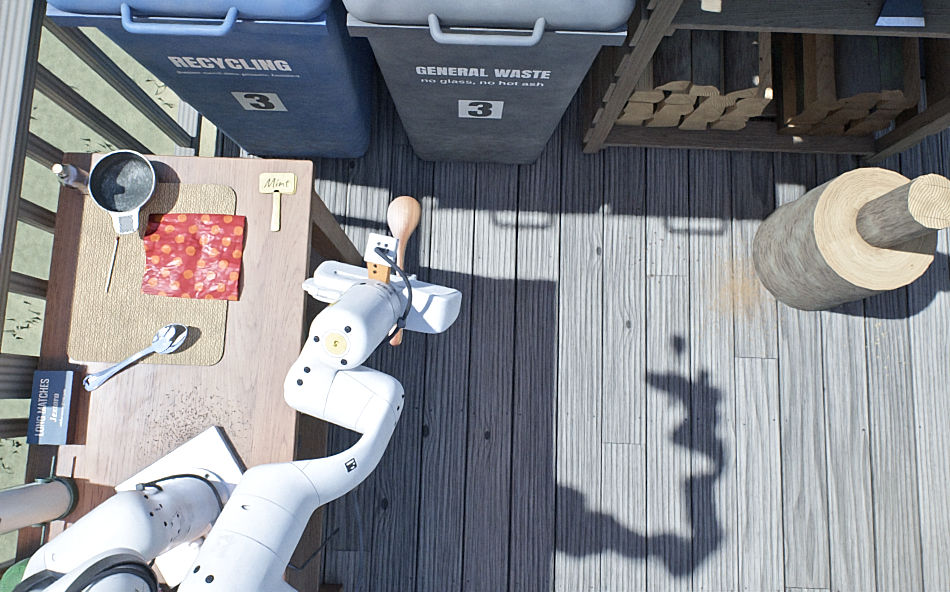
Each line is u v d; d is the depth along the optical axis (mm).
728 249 2218
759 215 2234
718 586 2074
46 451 1293
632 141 2181
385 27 1285
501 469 2119
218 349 1316
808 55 1991
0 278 1230
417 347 2170
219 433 1287
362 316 870
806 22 1479
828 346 2174
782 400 2151
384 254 921
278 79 1608
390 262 924
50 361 1316
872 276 1839
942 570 2081
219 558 728
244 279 1338
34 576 933
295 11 1254
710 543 2093
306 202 1360
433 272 2205
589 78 2074
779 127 2153
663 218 2229
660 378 2158
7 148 1254
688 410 2145
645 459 2125
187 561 1250
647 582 2077
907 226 1679
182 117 2130
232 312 1329
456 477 2115
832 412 2145
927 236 1854
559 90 1616
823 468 2122
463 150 2107
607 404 2149
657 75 1918
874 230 1789
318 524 1806
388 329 940
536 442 2130
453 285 2197
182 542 1126
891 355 2171
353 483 842
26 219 1355
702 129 2180
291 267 1342
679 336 2179
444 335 2175
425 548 2086
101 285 1333
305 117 1863
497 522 2098
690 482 2116
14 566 1202
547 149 2260
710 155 2261
